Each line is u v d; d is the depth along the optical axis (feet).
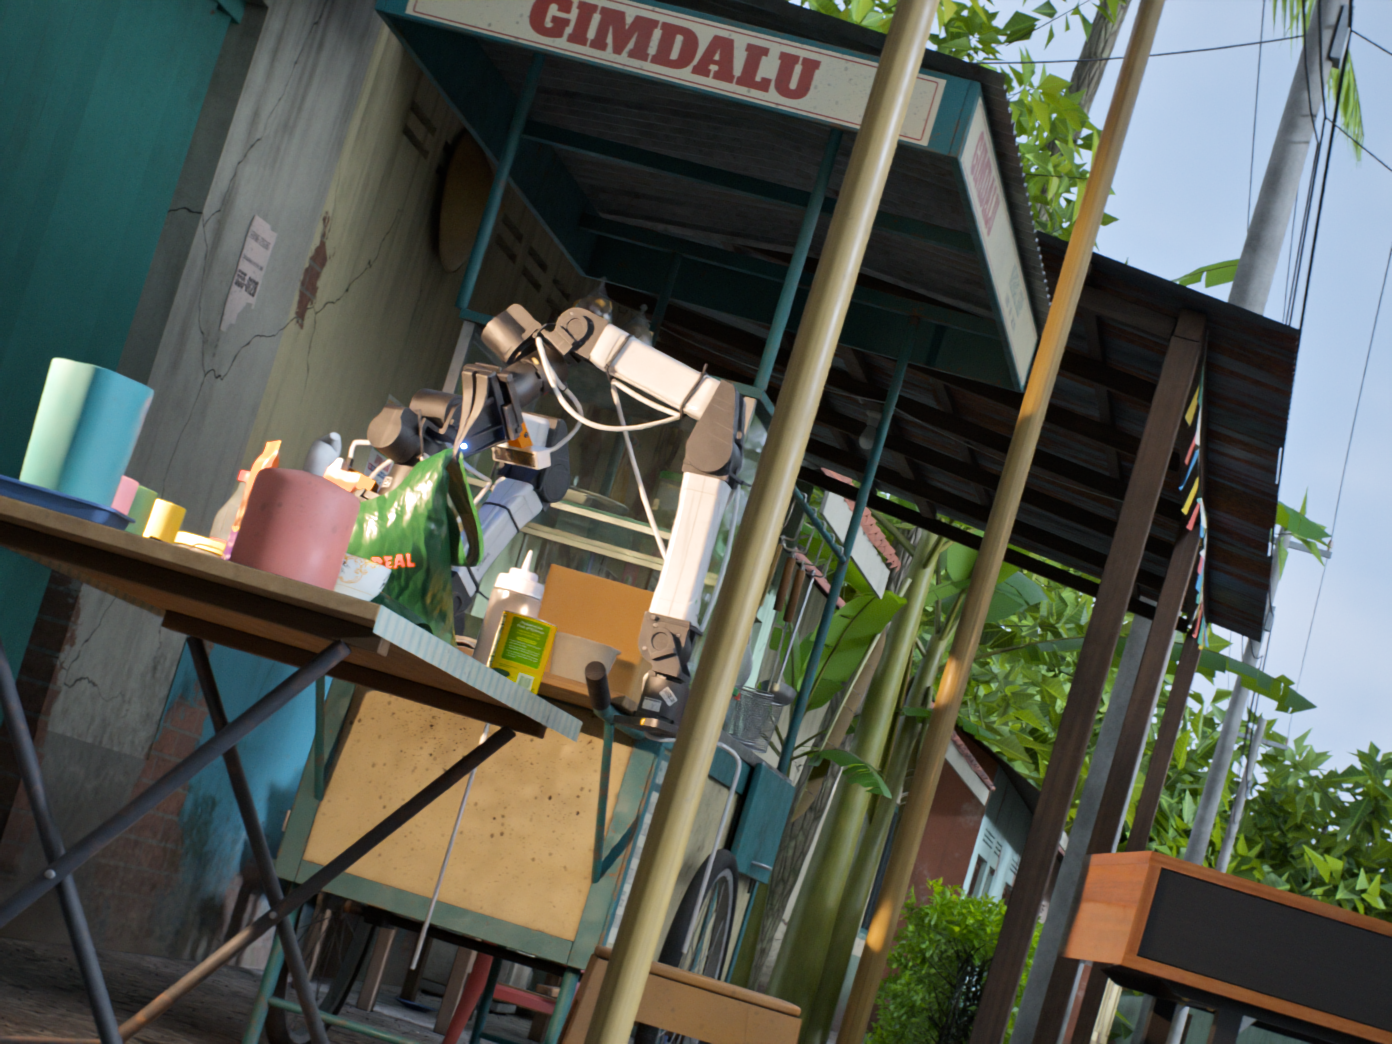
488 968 30.357
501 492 16.661
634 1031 45.989
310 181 29.111
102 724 27.746
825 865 64.096
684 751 10.171
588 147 23.990
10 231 23.955
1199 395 29.992
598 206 27.394
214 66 26.787
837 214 10.386
